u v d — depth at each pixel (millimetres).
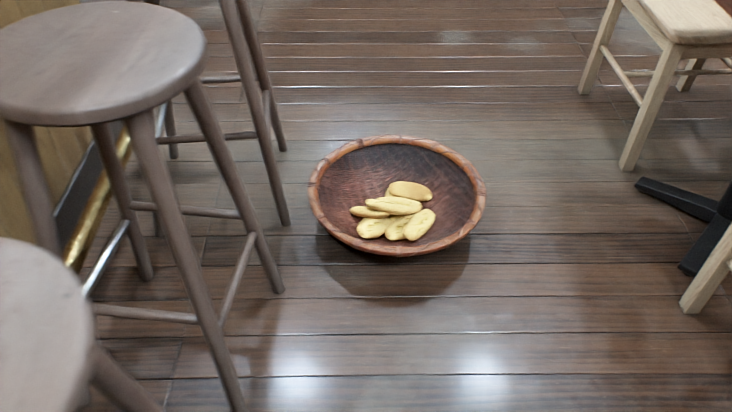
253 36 1586
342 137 1989
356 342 1401
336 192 1676
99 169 1758
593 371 1354
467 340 1409
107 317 1447
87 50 882
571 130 2031
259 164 1879
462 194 1652
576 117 2088
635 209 1747
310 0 2755
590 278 1553
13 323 528
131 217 1328
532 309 1477
